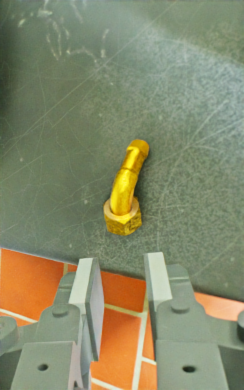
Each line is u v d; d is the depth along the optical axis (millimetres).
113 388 1209
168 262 256
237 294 236
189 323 95
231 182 227
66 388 76
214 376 71
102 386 1229
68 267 1223
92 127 270
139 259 267
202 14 220
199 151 234
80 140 277
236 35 213
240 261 231
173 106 238
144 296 1096
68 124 280
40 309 1316
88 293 122
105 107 262
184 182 242
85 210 284
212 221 236
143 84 245
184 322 96
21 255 1322
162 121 243
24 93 296
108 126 263
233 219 230
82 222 287
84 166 278
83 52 264
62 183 291
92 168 275
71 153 282
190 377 72
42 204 304
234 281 235
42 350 89
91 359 124
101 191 274
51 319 110
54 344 91
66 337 101
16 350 109
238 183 225
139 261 267
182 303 101
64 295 132
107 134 264
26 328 118
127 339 1149
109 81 257
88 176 278
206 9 219
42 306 1309
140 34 241
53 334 103
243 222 227
